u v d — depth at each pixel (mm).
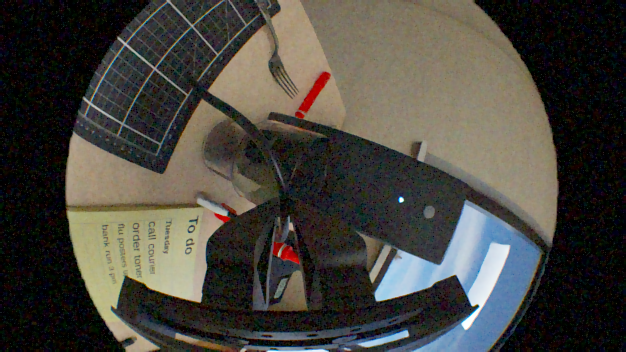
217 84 171
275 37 186
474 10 268
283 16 189
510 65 369
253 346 62
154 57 88
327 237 79
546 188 295
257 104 242
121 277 106
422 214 194
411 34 559
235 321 51
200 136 182
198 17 98
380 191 211
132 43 56
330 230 85
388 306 59
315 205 230
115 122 82
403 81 557
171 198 172
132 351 77
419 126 531
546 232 263
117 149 93
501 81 414
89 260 61
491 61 427
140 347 108
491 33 333
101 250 82
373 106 579
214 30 124
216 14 112
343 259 72
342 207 221
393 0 598
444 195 188
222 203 251
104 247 86
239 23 143
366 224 211
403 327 70
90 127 55
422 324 66
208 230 245
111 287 88
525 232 421
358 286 66
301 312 60
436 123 514
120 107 81
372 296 63
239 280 64
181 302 53
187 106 148
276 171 122
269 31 188
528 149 365
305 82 319
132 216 120
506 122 416
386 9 603
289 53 245
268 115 273
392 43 580
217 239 69
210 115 183
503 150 422
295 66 273
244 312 55
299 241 117
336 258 71
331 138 234
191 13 88
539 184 327
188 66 126
